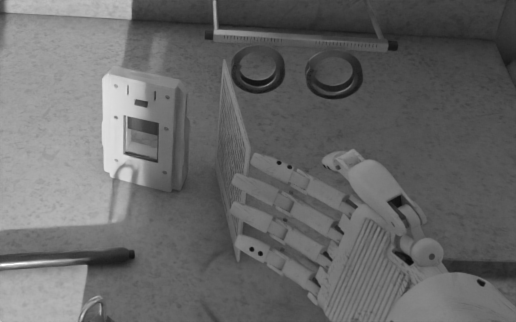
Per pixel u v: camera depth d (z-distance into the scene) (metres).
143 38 1.061
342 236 0.603
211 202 0.832
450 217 0.810
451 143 0.890
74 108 0.955
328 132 0.908
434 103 0.941
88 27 1.085
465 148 0.883
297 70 0.996
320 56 0.797
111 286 0.756
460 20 1.020
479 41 1.029
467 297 0.478
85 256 0.768
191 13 1.073
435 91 0.957
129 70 0.794
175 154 0.821
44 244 0.797
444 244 0.785
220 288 0.750
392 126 0.913
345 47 0.789
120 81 0.790
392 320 0.492
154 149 0.845
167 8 1.075
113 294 0.749
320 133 0.907
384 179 0.538
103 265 0.774
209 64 1.012
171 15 1.080
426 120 0.919
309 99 0.953
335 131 0.909
